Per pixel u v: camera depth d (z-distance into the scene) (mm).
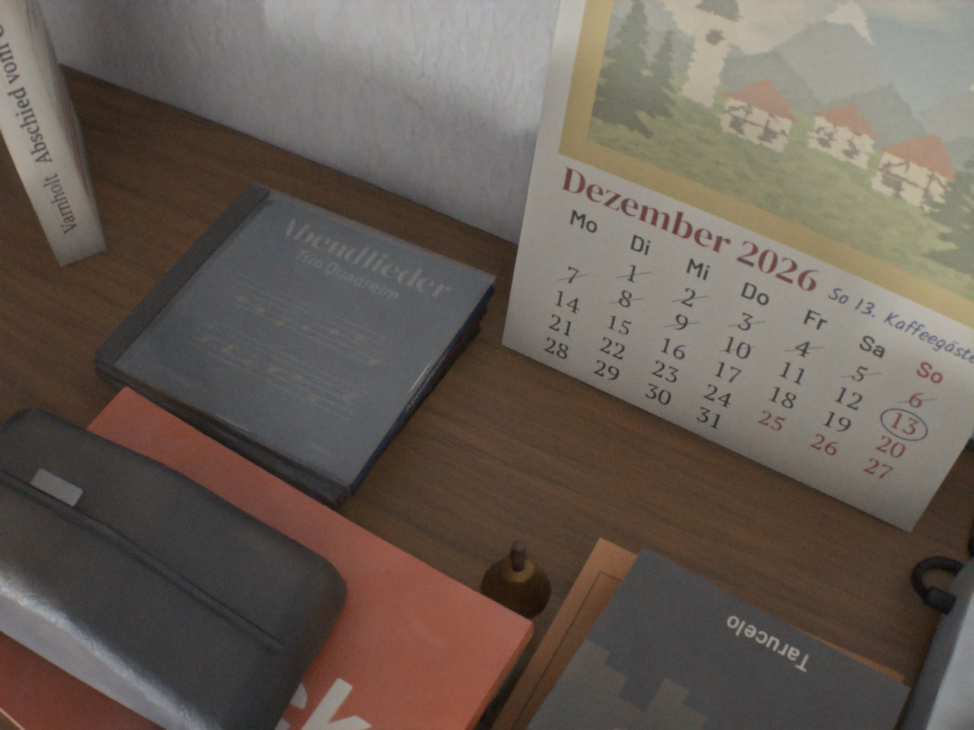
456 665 334
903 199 333
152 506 305
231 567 311
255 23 495
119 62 587
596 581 386
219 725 293
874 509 416
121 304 490
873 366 378
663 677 330
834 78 322
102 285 497
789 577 403
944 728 321
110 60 590
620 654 336
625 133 377
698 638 339
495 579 390
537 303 448
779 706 323
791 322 387
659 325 421
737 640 338
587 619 376
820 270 367
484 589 396
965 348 352
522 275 443
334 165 552
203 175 547
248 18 495
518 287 448
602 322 436
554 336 454
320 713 323
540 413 452
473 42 431
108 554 293
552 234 422
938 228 332
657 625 342
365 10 450
